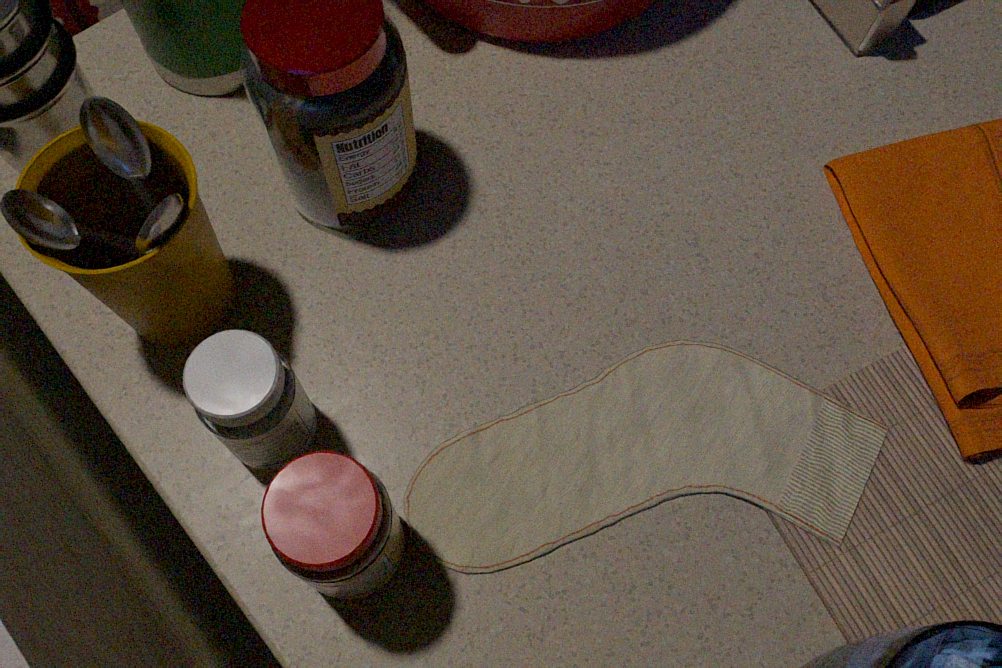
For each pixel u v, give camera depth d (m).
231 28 0.492
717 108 0.539
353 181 0.449
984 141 0.514
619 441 0.453
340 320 0.478
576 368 0.470
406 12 0.564
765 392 0.463
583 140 0.528
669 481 0.445
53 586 0.279
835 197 0.516
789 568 0.432
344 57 0.384
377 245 0.497
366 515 0.340
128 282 0.384
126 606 0.335
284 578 0.425
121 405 0.457
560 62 0.551
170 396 0.459
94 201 0.425
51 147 0.390
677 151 0.526
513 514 0.437
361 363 0.469
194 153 0.518
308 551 0.334
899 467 0.449
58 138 0.390
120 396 0.459
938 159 0.511
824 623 0.422
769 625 0.421
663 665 0.413
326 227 0.501
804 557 0.431
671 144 0.528
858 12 0.539
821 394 0.462
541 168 0.520
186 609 0.421
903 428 0.458
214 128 0.526
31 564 0.275
